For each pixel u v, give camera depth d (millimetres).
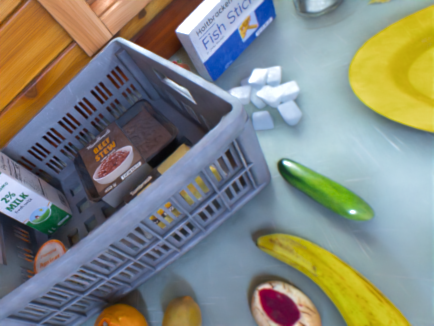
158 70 388
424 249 215
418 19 293
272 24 453
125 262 323
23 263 462
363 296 204
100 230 270
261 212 312
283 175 300
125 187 446
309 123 325
